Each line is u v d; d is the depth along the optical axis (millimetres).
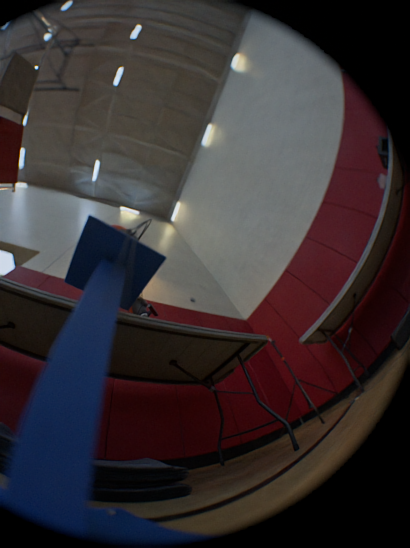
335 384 765
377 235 438
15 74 397
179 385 1222
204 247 5036
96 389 200
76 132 8624
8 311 733
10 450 203
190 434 842
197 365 1004
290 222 2042
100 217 6096
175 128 8463
